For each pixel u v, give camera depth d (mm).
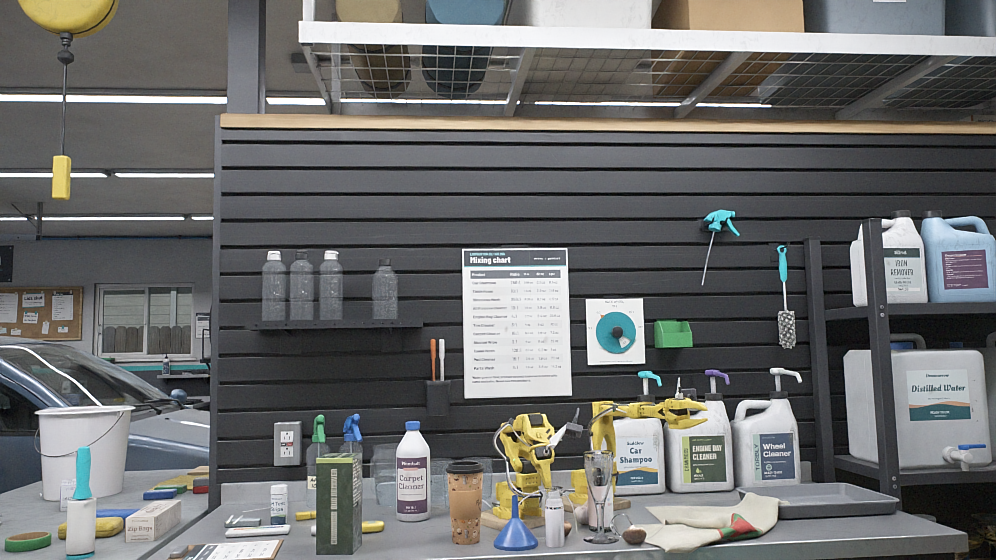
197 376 7002
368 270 2083
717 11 2060
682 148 2209
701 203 2198
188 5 2508
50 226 6558
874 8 2097
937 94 2512
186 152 4295
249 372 2023
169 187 5163
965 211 2279
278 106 3539
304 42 1881
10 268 7054
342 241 2083
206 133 3940
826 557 1479
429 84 2432
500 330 2094
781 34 2011
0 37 2724
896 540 1496
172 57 2937
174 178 4908
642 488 1966
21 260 7074
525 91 2399
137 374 7075
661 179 2193
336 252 1987
